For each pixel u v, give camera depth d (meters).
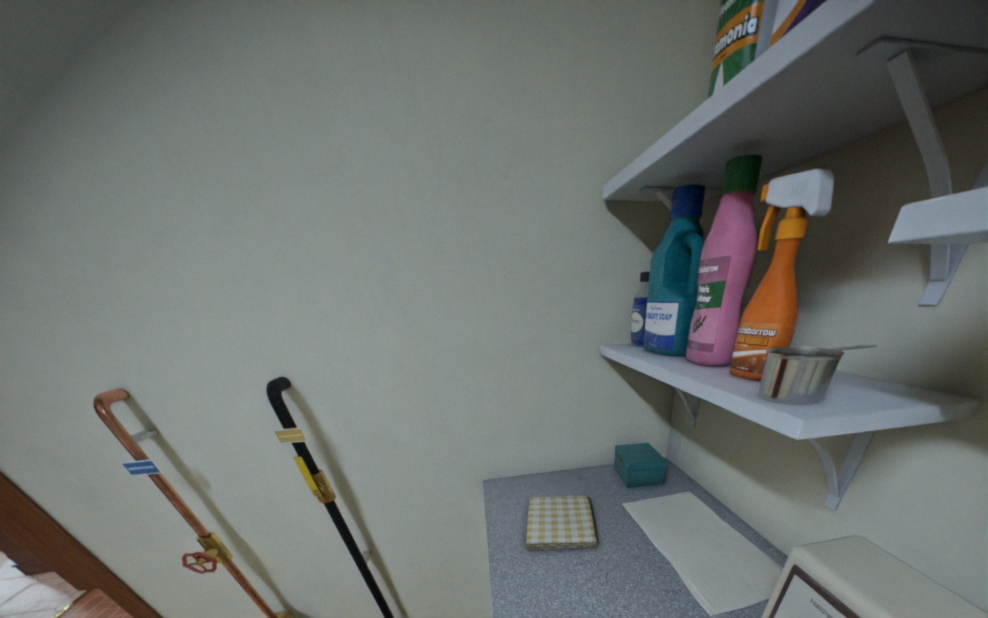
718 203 0.759
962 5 0.253
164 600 1.063
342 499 1.012
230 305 0.724
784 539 0.735
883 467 0.523
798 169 0.574
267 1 0.539
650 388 1.037
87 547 0.926
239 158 0.619
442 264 0.765
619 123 0.705
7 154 0.563
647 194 0.721
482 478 1.077
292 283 0.727
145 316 0.704
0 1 0.492
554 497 0.928
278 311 0.747
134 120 0.572
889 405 0.395
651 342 0.765
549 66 0.641
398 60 0.599
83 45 0.525
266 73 0.576
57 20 0.509
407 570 1.208
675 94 0.700
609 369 0.978
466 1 0.581
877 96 0.373
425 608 1.327
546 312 0.863
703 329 0.601
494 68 0.628
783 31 0.391
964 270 0.403
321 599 1.194
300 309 0.753
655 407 1.076
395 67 0.602
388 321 0.801
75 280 0.656
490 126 0.666
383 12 0.568
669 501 0.928
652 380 1.025
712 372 0.579
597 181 0.747
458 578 1.281
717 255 0.539
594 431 1.074
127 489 0.871
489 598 1.375
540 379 0.950
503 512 0.909
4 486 0.799
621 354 0.792
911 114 0.328
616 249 0.823
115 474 0.847
